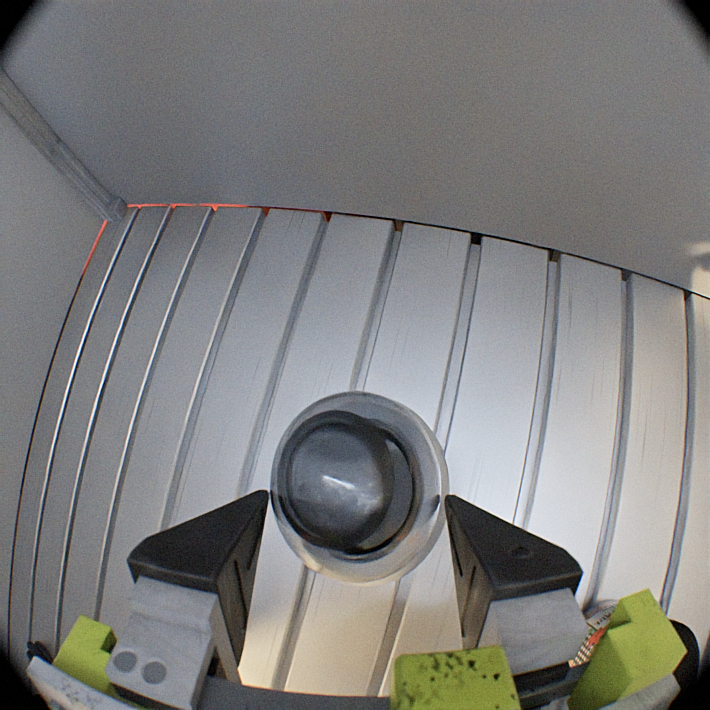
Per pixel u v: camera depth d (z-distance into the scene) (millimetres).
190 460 278
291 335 304
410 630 209
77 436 315
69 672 59
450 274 277
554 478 218
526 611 76
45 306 342
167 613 74
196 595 79
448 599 211
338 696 66
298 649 218
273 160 278
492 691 54
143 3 158
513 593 80
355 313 284
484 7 133
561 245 256
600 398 225
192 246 346
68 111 256
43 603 267
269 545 246
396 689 58
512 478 225
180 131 267
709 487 182
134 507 277
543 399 246
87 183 352
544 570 83
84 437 312
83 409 322
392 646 218
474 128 200
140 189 361
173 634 71
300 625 235
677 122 130
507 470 227
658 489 195
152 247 364
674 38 96
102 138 289
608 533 203
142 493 279
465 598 101
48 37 173
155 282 345
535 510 215
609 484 208
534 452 237
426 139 220
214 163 297
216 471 271
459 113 194
